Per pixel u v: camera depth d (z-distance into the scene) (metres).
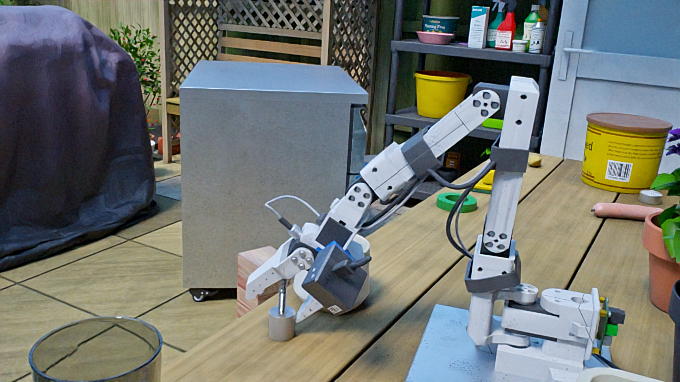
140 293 2.650
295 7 4.631
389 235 0.937
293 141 2.436
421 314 0.710
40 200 2.968
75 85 3.022
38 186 2.951
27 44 2.780
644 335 0.692
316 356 0.617
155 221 3.452
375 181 0.555
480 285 0.553
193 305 2.577
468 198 1.085
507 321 0.568
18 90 2.779
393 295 0.751
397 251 0.880
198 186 2.445
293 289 0.752
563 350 0.563
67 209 3.091
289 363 0.603
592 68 2.920
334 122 2.433
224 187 2.458
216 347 0.622
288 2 4.708
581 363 0.559
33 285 2.666
